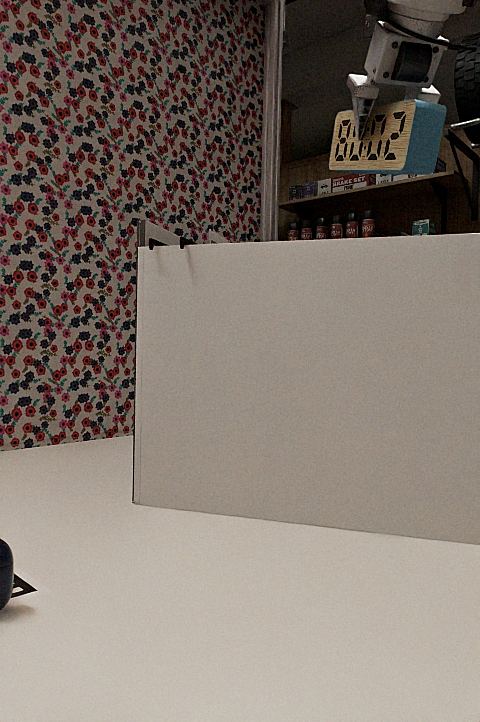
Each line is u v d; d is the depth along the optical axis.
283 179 3.544
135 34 0.979
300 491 0.506
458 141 2.553
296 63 3.418
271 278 0.511
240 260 0.520
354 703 0.250
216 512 0.531
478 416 0.459
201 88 1.102
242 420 0.522
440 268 0.466
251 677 0.268
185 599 0.349
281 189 3.554
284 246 0.507
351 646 0.298
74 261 0.903
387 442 0.482
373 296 0.483
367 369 0.486
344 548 0.446
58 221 0.880
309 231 3.248
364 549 0.445
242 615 0.330
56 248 0.878
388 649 0.296
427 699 0.254
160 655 0.285
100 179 0.935
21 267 0.836
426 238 0.469
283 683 0.263
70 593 0.354
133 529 0.482
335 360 0.494
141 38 0.989
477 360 0.459
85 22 0.904
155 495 0.551
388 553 0.437
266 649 0.293
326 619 0.327
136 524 0.496
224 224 1.164
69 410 0.905
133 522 0.501
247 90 1.205
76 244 0.905
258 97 1.233
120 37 0.956
